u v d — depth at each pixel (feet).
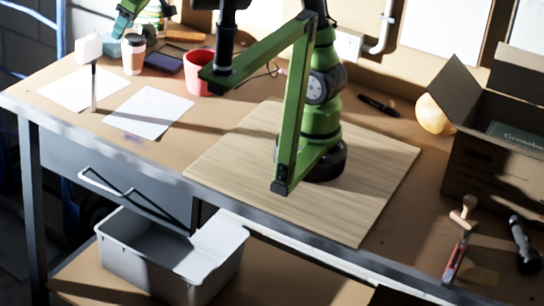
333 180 5.470
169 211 5.788
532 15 5.836
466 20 6.135
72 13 8.723
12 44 9.451
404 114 6.496
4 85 9.804
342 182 5.456
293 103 4.644
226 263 7.158
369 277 7.766
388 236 4.990
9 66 9.621
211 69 3.715
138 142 5.762
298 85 4.583
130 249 7.028
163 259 7.647
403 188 5.507
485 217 5.242
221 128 6.053
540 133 5.720
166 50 7.178
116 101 6.275
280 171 4.857
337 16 6.833
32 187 6.581
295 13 7.046
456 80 5.659
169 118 6.113
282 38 4.128
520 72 5.739
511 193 5.159
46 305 7.276
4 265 8.197
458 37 6.217
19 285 7.989
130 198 5.970
